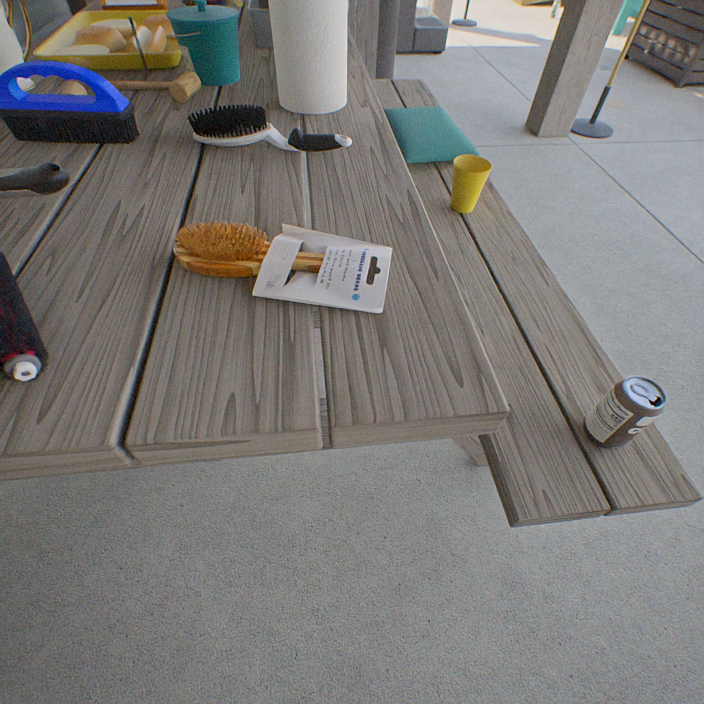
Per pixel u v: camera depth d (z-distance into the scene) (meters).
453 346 0.346
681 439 1.138
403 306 0.376
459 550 0.936
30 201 0.477
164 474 1.036
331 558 0.919
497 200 1.100
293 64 0.616
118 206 0.474
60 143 0.576
